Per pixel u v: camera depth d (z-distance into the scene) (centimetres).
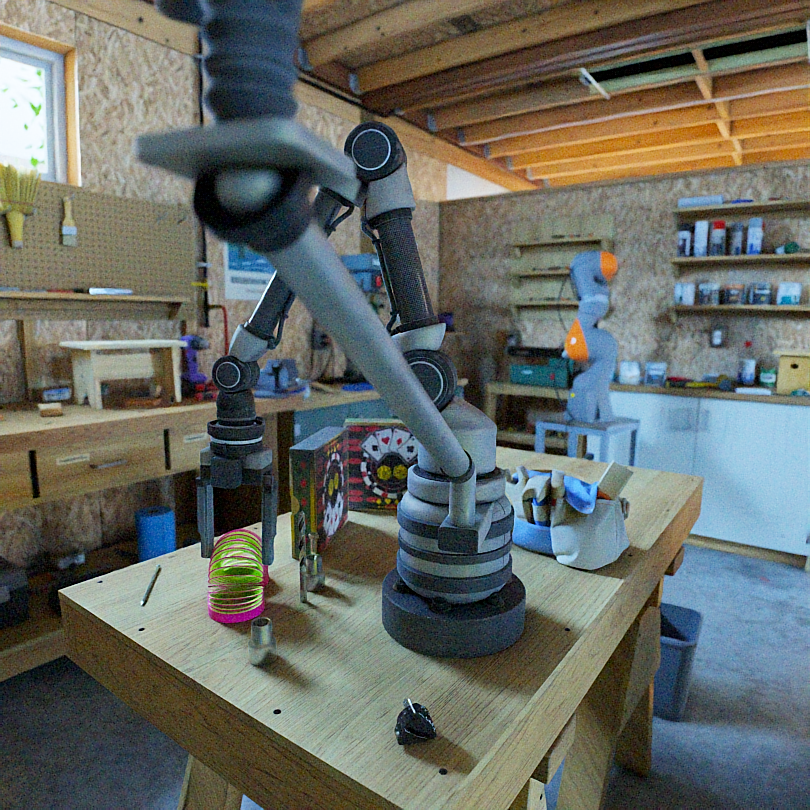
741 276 325.6
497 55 299.3
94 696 180.4
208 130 17.7
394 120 384.2
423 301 64.3
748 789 144.4
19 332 214.5
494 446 65.8
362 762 47.0
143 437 194.3
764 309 307.2
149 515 211.7
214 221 21.5
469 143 435.2
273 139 17.2
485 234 418.5
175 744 160.6
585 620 70.7
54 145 229.6
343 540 96.6
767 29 252.8
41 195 211.7
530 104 365.3
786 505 279.0
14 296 196.1
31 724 165.7
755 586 263.7
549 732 61.4
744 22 239.4
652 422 313.2
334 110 338.1
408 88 333.9
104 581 79.4
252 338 66.9
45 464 169.0
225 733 55.6
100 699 179.1
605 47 269.4
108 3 226.5
